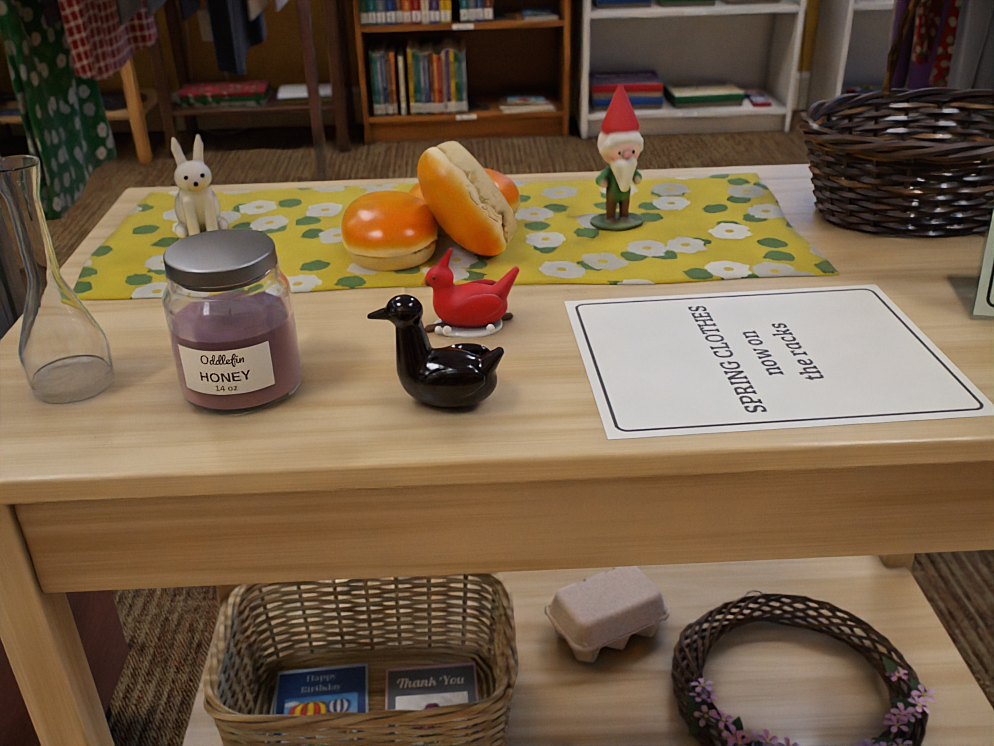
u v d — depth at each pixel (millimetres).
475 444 668
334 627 1260
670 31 3851
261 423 697
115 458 663
